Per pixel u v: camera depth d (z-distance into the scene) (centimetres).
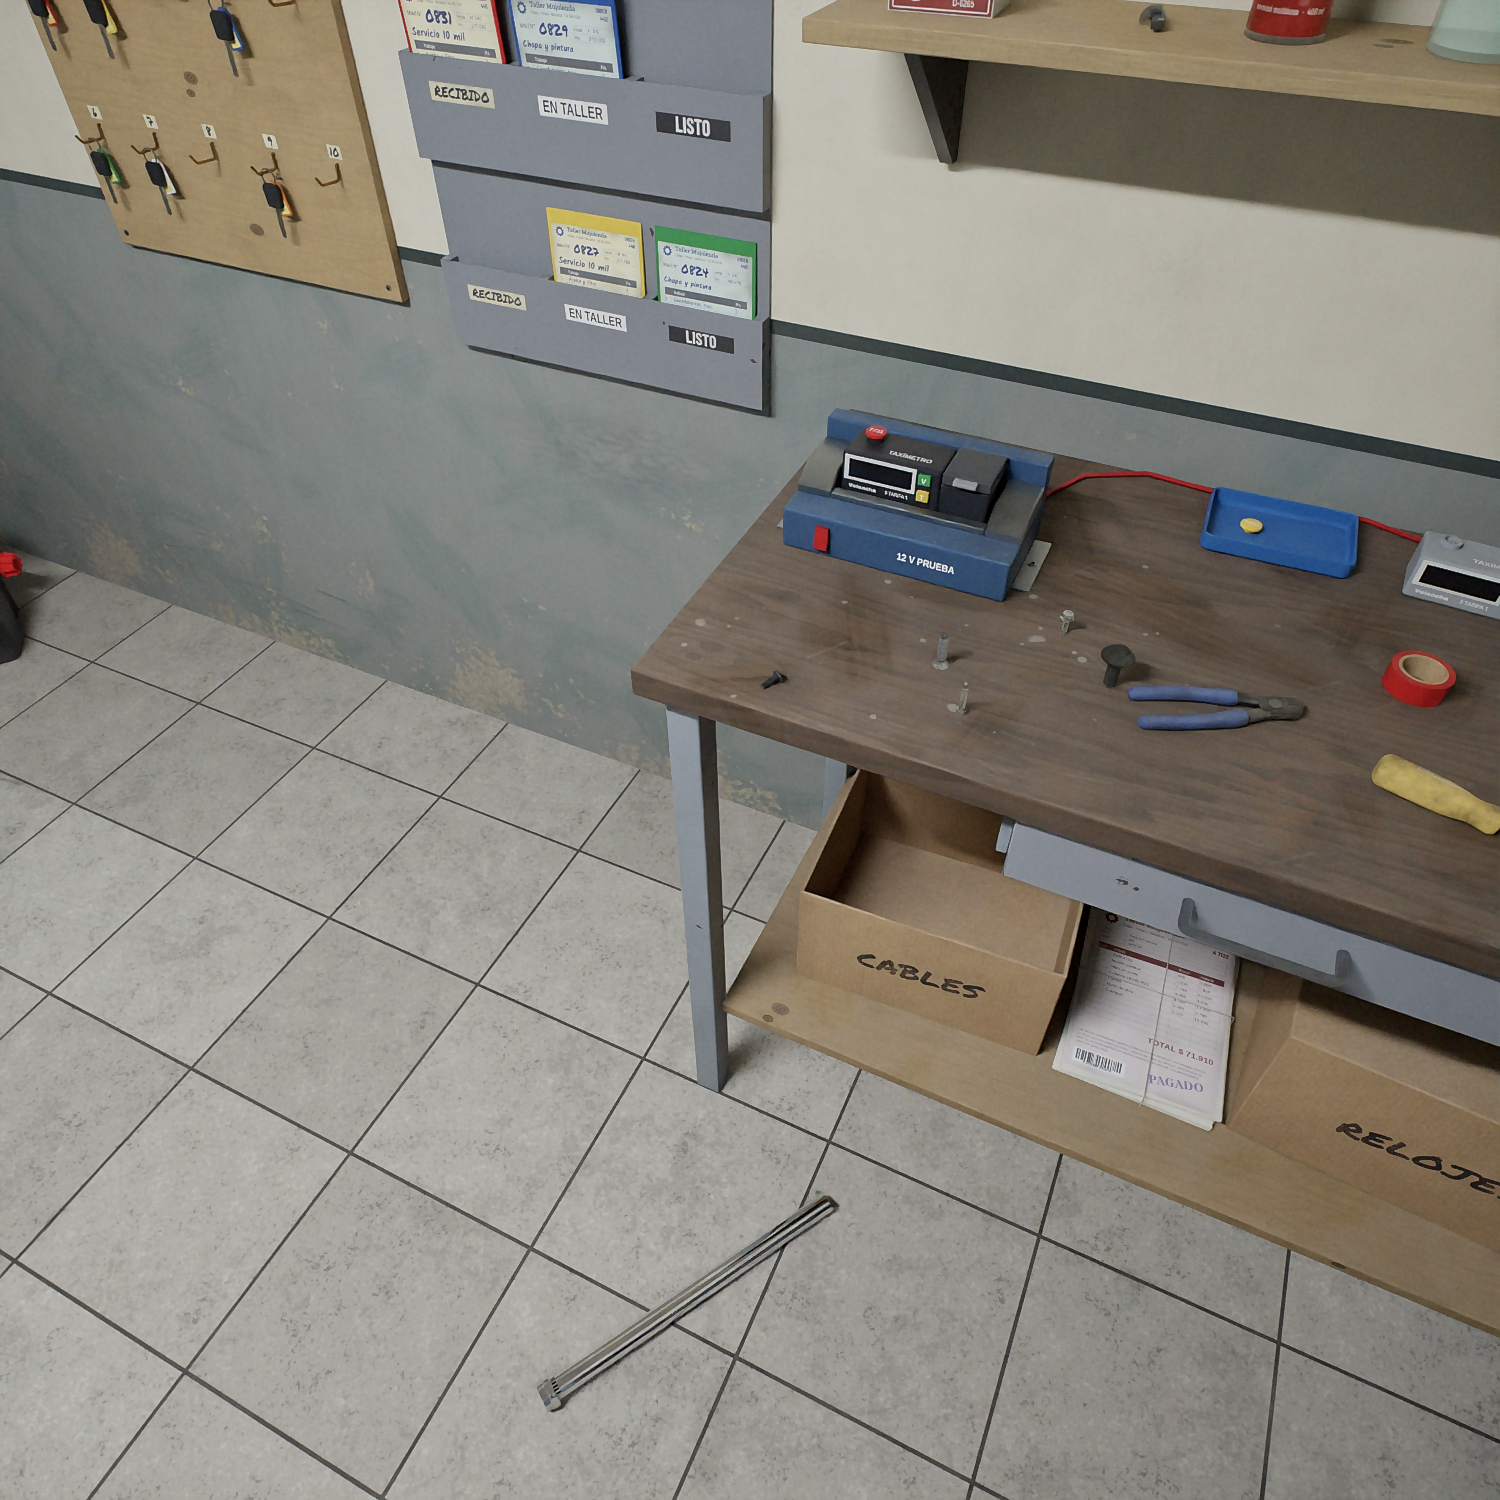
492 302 155.7
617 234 141.8
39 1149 163.4
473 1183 159.5
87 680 240.7
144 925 192.9
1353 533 119.8
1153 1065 144.4
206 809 212.9
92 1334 145.0
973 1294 148.3
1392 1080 119.7
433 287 162.0
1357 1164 131.7
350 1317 146.4
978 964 138.7
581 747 224.4
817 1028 151.0
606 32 123.3
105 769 220.8
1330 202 106.2
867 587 115.4
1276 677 104.7
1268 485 126.9
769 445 154.1
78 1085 170.8
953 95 110.4
